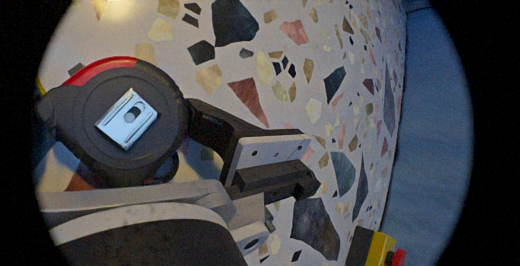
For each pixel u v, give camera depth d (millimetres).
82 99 85
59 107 79
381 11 415
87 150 87
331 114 265
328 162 262
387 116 410
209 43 156
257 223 65
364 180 335
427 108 436
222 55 163
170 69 138
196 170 150
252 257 184
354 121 308
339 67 280
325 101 256
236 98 172
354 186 311
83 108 86
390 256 274
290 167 94
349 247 309
